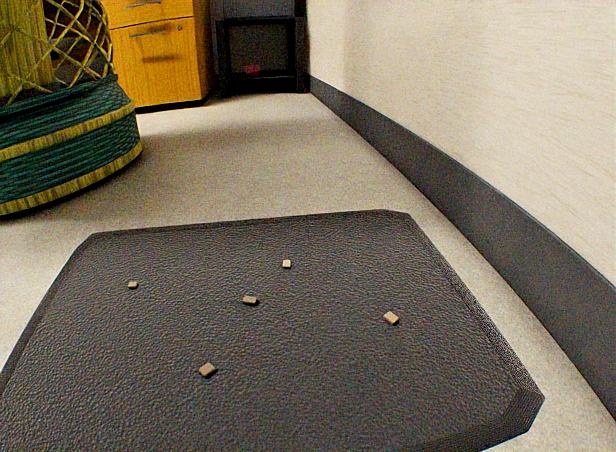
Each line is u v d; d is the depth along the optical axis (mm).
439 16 445
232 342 305
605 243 222
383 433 220
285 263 406
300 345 302
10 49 439
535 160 309
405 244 445
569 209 266
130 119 740
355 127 970
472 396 238
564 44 232
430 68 508
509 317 318
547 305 293
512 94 328
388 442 213
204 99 1556
